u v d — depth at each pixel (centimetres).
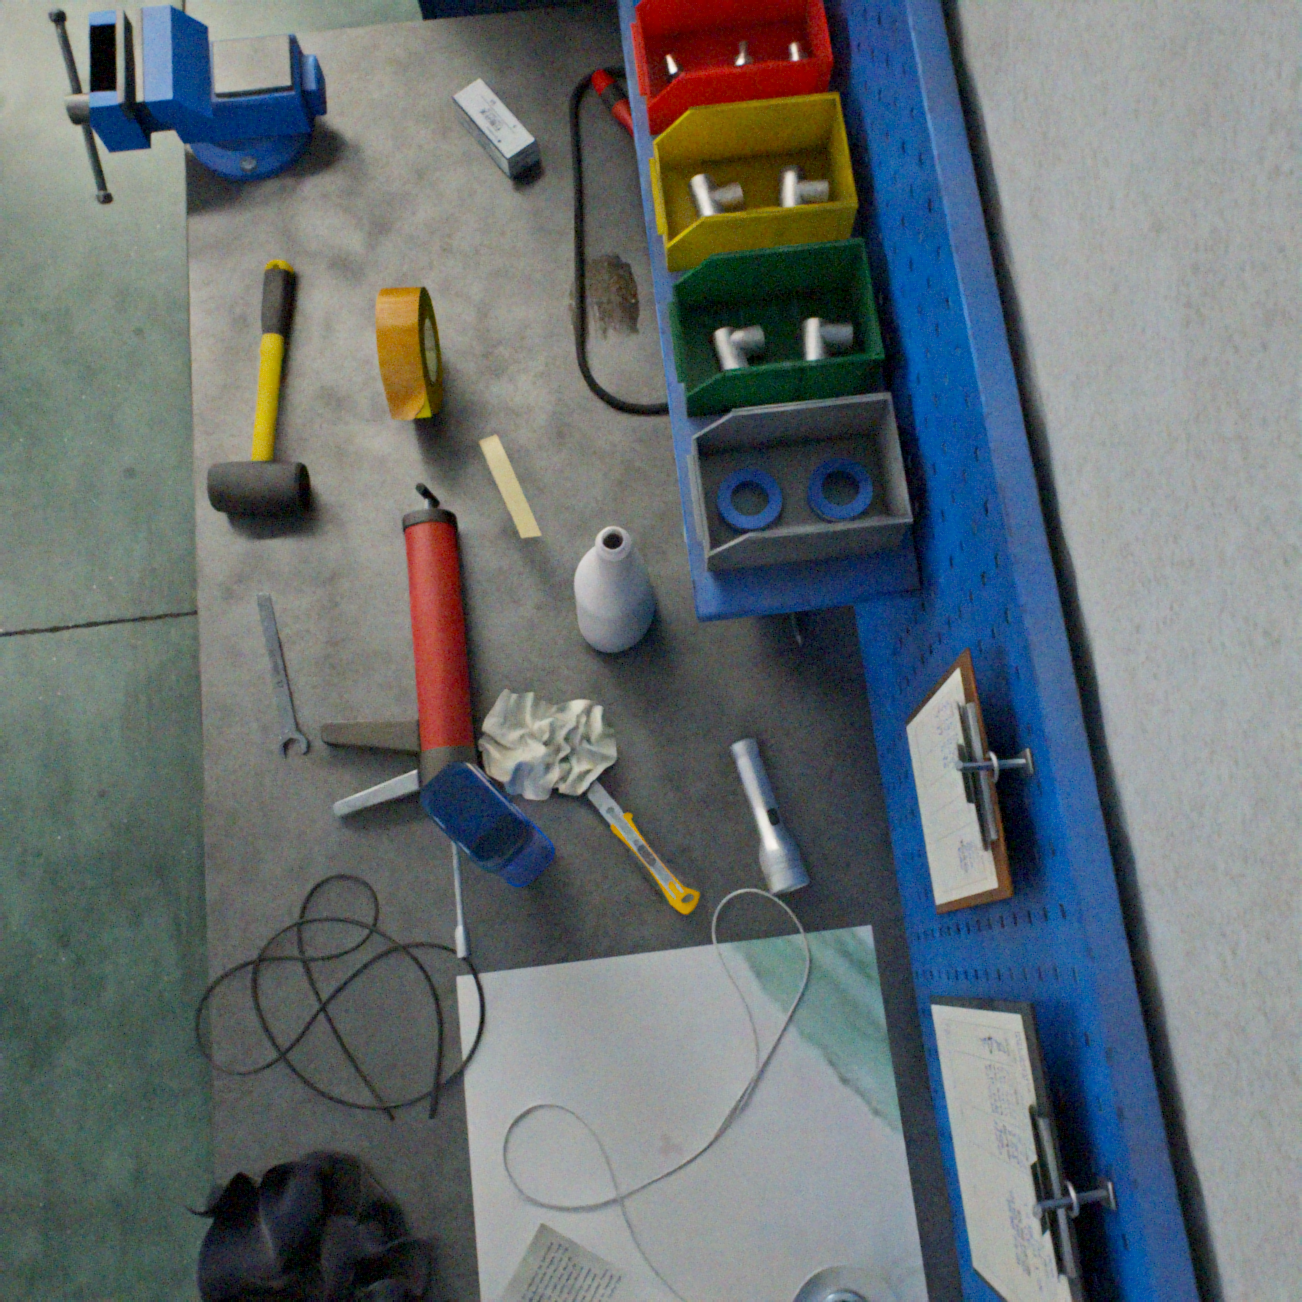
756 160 113.3
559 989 130.3
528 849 116.0
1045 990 83.0
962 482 88.7
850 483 106.0
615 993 130.2
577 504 143.1
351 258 150.4
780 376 102.5
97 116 141.2
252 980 129.9
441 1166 126.3
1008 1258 90.9
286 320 146.3
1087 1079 76.3
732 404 106.4
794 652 139.1
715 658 138.9
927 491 99.4
